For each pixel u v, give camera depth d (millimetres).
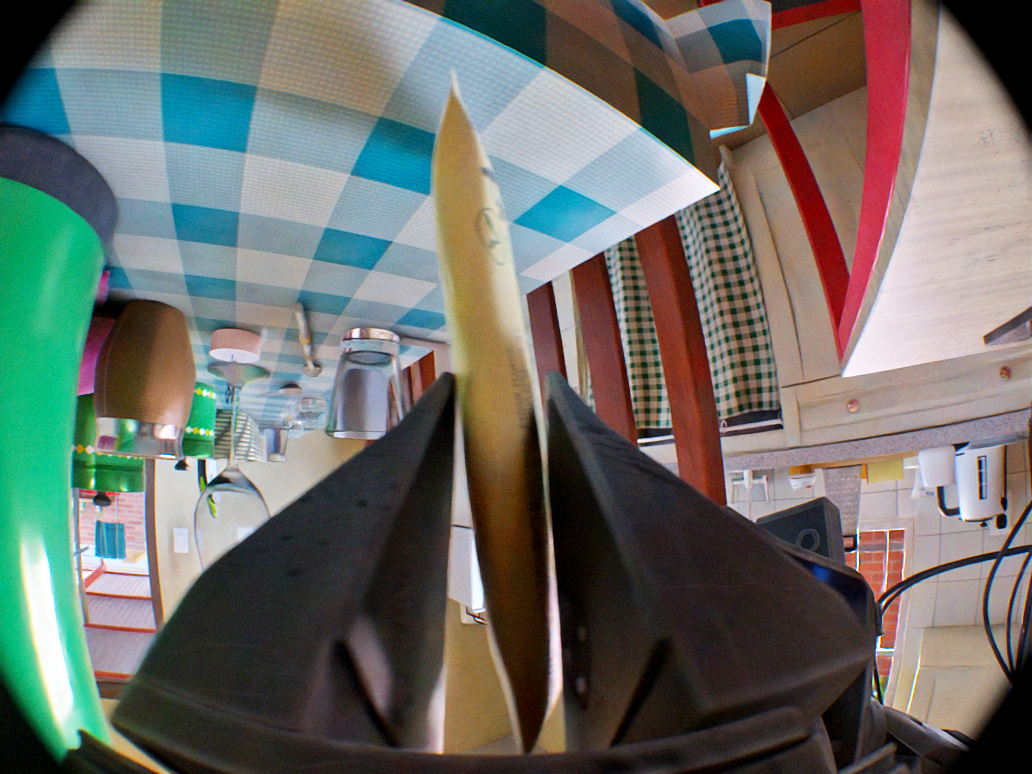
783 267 832
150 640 2535
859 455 641
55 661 61
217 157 108
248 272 191
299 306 226
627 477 55
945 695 474
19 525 63
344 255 188
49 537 75
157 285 185
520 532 73
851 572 106
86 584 2964
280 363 363
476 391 75
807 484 761
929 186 89
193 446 397
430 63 89
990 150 59
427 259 199
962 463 636
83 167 82
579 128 116
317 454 2012
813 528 157
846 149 658
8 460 62
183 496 1580
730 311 966
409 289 231
